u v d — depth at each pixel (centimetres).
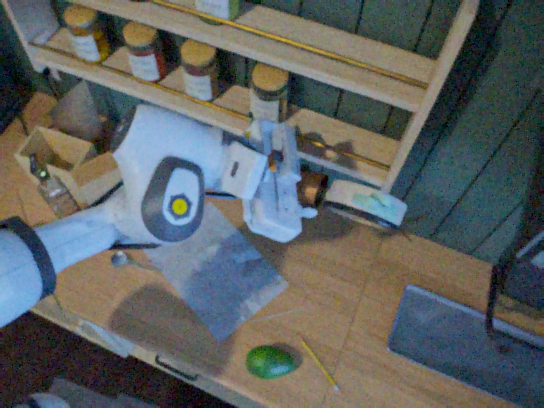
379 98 69.2
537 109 70.2
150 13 76.1
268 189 68.3
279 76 82.1
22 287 50.3
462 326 103.5
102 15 95.4
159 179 57.7
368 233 114.2
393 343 101.9
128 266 110.6
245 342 102.4
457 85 73.5
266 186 68.3
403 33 70.1
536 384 97.6
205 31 74.1
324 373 99.0
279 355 95.1
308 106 92.3
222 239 113.5
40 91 133.8
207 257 111.4
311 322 104.4
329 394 97.6
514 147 78.5
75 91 111.0
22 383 186.1
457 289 107.7
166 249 112.4
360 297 107.0
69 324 173.2
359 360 100.6
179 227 59.0
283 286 108.1
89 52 95.2
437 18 65.5
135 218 59.3
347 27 73.5
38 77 127.6
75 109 112.8
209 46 85.4
